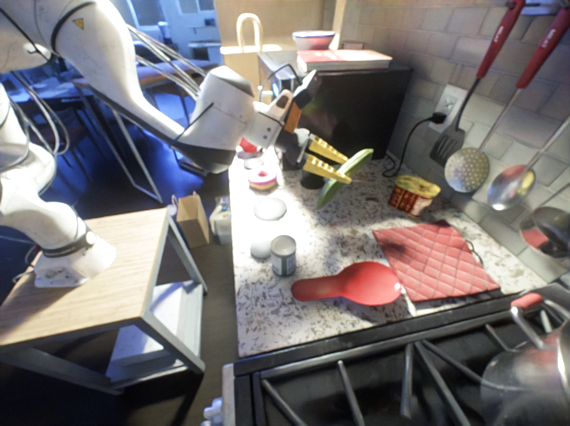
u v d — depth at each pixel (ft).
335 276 1.478
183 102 6.241
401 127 2.572
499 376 0.894
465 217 1.938
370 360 1.203
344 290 1.413
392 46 2.511
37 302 2.117
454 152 1.812
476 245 1.711
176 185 7.562
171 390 3.456
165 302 3.664
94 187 7.587
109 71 1.101
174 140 1.265
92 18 1.005
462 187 1.745
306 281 1.473
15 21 0.987
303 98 1.241
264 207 2.035
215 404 1.167
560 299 1.312
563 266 1.370
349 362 1.199
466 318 1.304
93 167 8.588
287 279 1.533
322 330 1.285
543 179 1.400
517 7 1.247
